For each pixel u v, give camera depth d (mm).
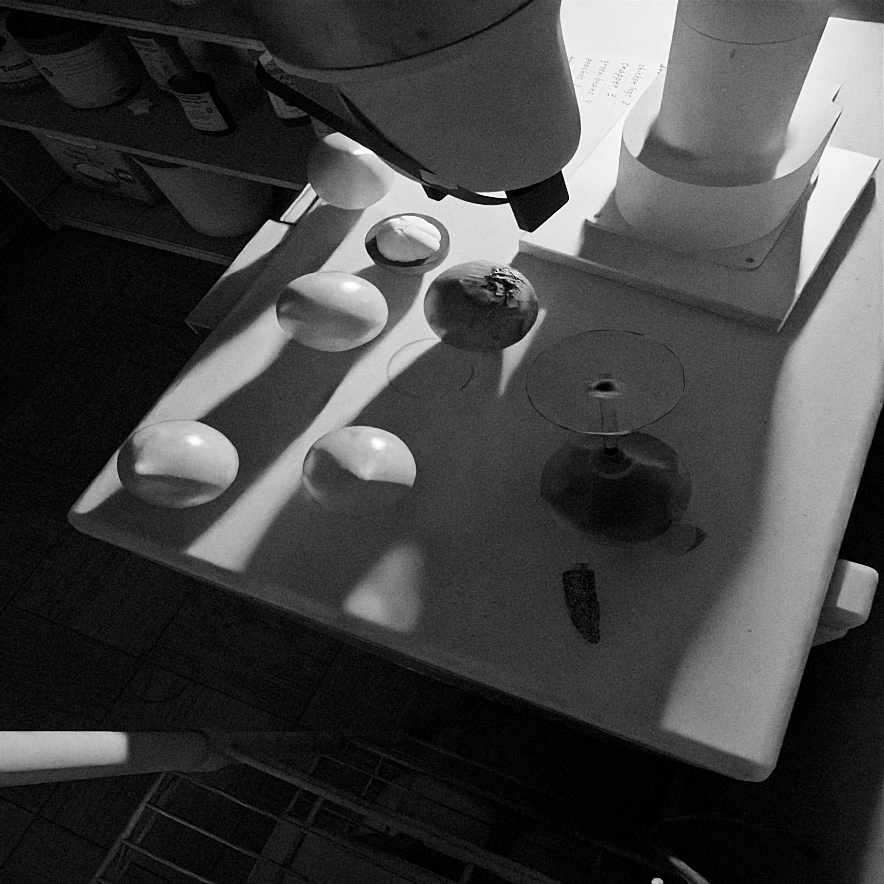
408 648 449
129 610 1412
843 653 682
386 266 563
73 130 1464
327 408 534
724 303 530
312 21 165
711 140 477
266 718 1294
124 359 1711
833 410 499
